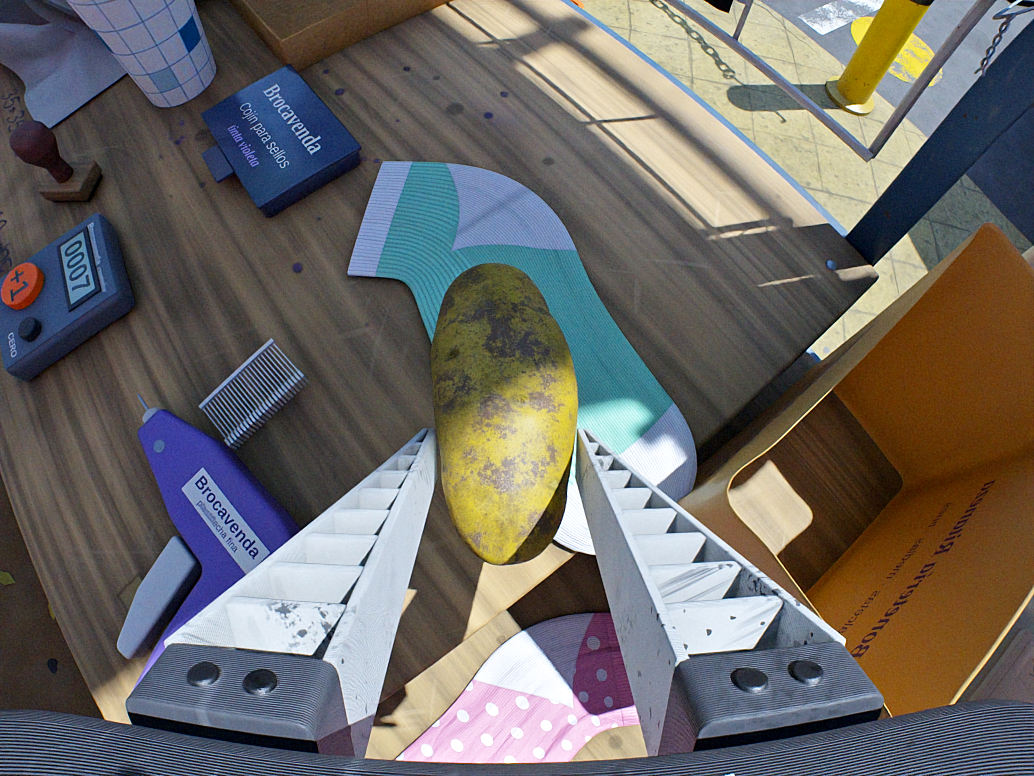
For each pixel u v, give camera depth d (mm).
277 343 277
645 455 254
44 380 267
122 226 300
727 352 281
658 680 78
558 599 353
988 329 254
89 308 257
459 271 285
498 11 366
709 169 320
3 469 249
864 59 1181
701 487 229
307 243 296
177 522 223
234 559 218
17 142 253
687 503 220
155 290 286
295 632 82
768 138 1261
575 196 309
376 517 117
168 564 222
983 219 1224
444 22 360
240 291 286
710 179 317
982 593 191
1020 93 175
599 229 302
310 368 273
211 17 369
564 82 341
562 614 350
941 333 286
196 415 263
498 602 240
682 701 66
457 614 237
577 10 394
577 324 277
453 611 238
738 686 64
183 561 223
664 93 340
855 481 381
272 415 264
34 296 258
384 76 340
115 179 313
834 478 382
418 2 353
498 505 157
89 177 299
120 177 314
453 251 289
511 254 287
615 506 122
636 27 1385
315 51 337
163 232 299
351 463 258
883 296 1125
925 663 184
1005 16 158
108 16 250
